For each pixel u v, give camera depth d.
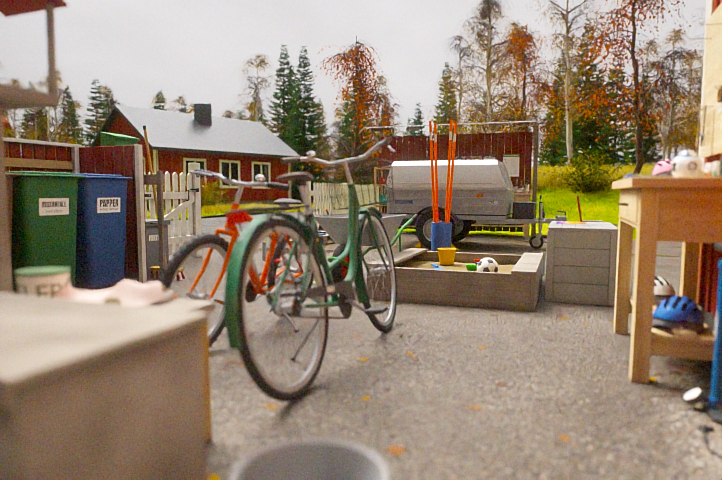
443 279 3.834
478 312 3.618
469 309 3.711
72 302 1.320
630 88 16.589
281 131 41.979
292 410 1.978
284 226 2.137
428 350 2.741
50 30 1.760
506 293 3.689
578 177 16.635
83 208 4.203
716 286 2.615
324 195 10.275
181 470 1.161
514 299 3.674
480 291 3.750
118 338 0.996
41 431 0.840
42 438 0.842
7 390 0.779
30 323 1.105
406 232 10.941
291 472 1.149
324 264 2.456
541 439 1.746
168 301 1.706
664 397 2.104
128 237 4.773
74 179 4.036
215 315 3.505
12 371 0.808
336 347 2.790
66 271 1.681
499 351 2.725
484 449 1.679
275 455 1.132
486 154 10.315
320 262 2.411
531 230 10.167
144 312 1.214
